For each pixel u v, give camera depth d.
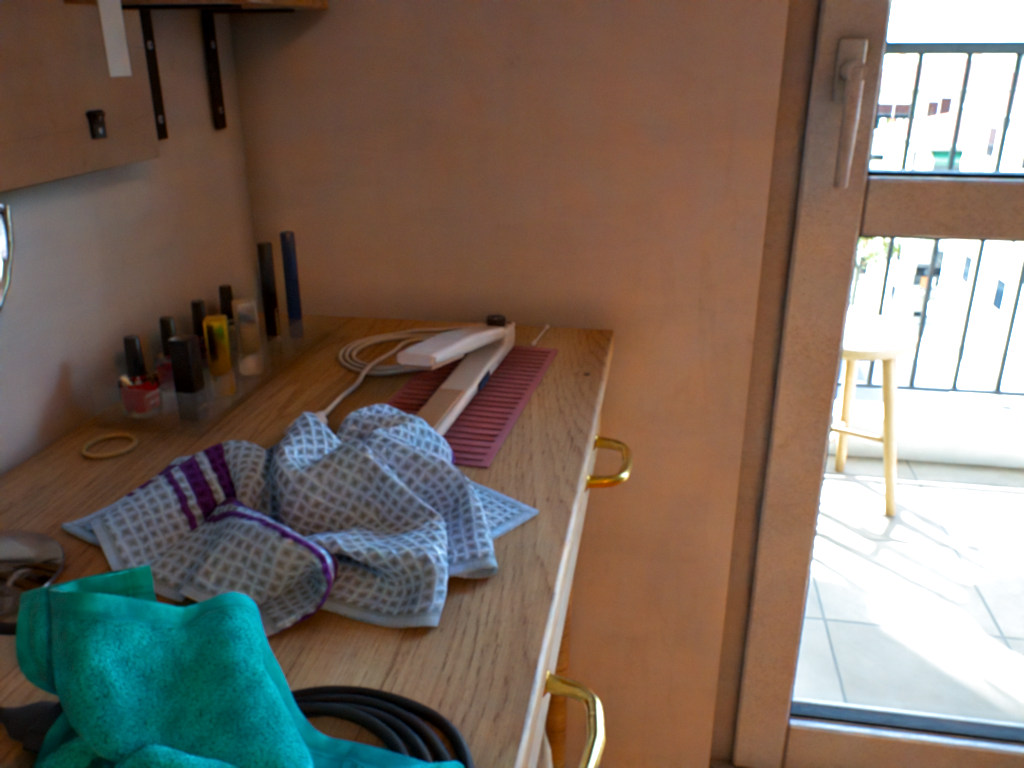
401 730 0.432
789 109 1.045
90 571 0.573
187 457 0.694
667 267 1.039
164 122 0.893
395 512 0.574
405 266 1.097
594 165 1.011
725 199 1.000
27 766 0.419
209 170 1.000
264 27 1.020
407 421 0.653
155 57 0.870
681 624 1.217
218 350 0.828
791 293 1.103
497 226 1.057
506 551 0.594
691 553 1.173
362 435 0.651
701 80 0.958
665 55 0.956
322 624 0.520
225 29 1.016
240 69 1.043
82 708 0.351
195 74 0.958
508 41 0.979
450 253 1.080
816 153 1.038
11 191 0.700
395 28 0.995
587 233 1.041
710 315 1.051
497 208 1.049
